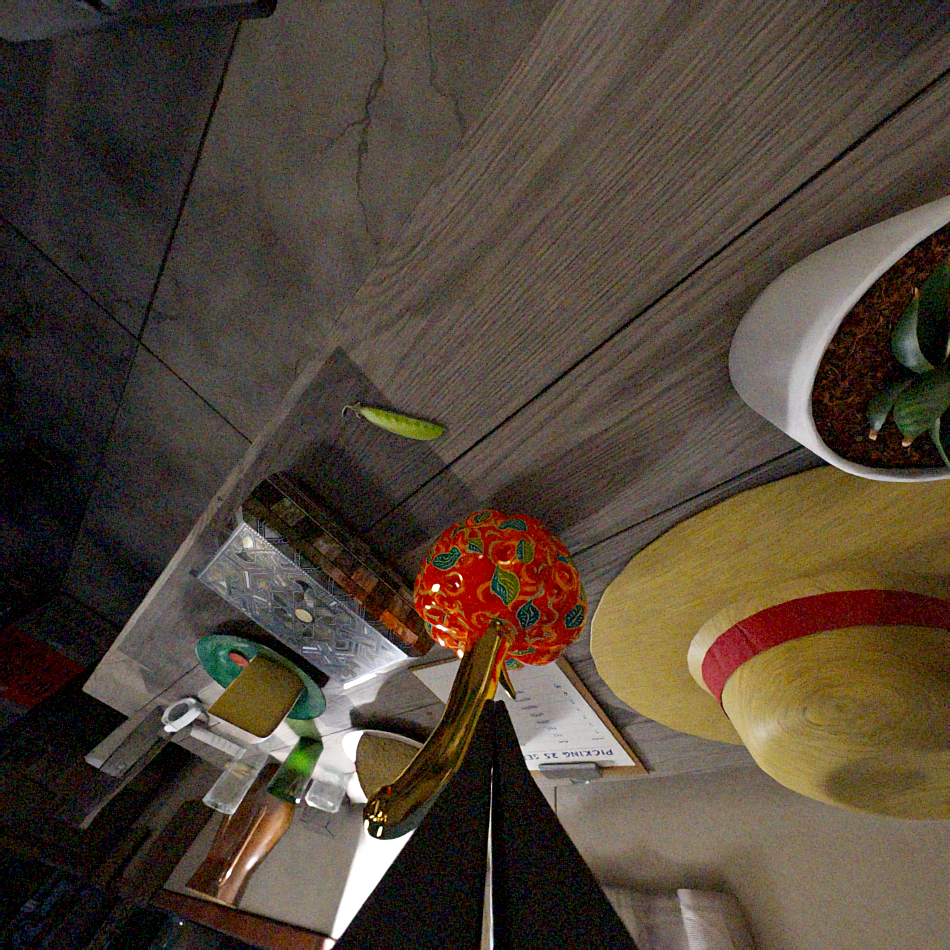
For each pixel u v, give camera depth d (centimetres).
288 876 88.0
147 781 240.9
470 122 69.6
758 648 25.6
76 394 131.9
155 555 180.4
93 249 100.2
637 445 24.3
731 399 21.6
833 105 14.9
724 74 15.0
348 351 25.2
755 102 15.3
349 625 32.1
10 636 213.5
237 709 46.9
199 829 144.5
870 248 12.0
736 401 21.6
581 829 52.3
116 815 223.9
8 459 140.3
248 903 90.7
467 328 22.7
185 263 96.7
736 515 24.9
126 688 77.2
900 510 22.1
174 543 170.9
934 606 22.7
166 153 83.7
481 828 5.8
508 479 28.0
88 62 77.5
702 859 41.5
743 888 37.8
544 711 44.6
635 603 31.2
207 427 126.7
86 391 130.0
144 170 86.6
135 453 142.3
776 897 36.0
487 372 23.9
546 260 19.9
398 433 27.6
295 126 75.8
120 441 140.5
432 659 44.4
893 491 21.7
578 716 43.5
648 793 50.0
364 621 31.2
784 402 14.8
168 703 76.4
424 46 65.5
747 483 24.1
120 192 90.5
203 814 147.9
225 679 57.3
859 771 21.5
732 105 15.4
